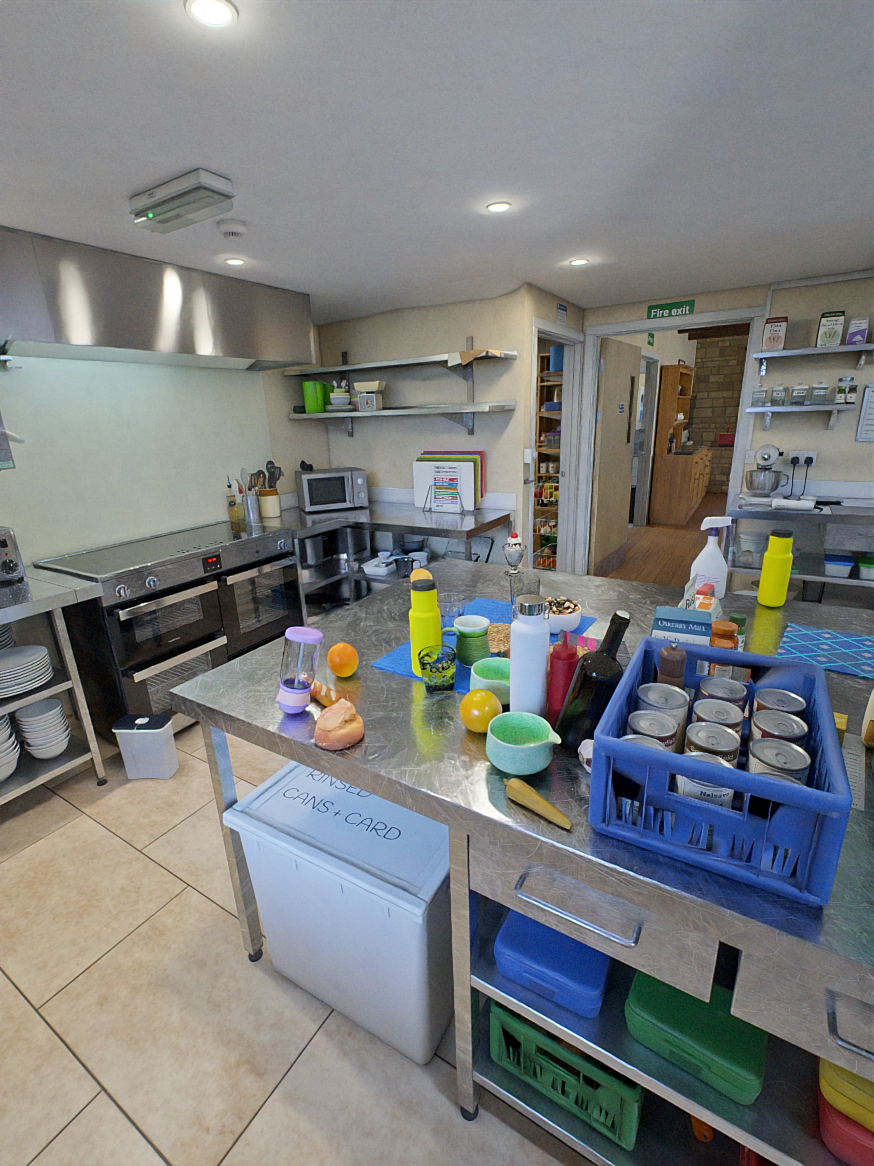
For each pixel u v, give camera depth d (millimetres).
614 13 994
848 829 795
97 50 1038
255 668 1389
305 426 3920
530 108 1296
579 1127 1037
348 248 2315
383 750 1027
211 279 2608
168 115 1266
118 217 1871
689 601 1345
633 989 941
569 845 786
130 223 1931
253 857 1382
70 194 1672
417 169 1595
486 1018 1230
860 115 1389
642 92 1249
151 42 1022
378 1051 1332
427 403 3591
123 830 2095
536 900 826
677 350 7456
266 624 3056
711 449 9227
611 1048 919
